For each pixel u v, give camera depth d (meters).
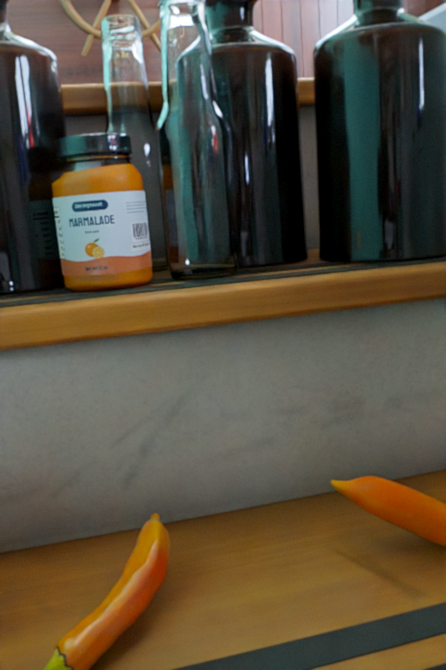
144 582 0.368
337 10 2.738
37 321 0.420
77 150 0.455
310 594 0.393
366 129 0.505
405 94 0.494
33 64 0.473
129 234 0.470
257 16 2.658
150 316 0.439
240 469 0.503
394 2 0.517
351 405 0.517
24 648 0.361
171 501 0.494
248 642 0.354
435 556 0.424
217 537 0.470
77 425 0.463
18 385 0.447
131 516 0.488
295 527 0.476
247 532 0.474
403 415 0.531
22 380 0.447
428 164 0.511
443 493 0.511
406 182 0.509
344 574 0.412
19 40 0.471
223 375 0.484
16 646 0.363
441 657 0.330
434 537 0.420
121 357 0.462
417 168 0.508
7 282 0.484
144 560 0.380
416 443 0.540
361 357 0.511
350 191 0.524
